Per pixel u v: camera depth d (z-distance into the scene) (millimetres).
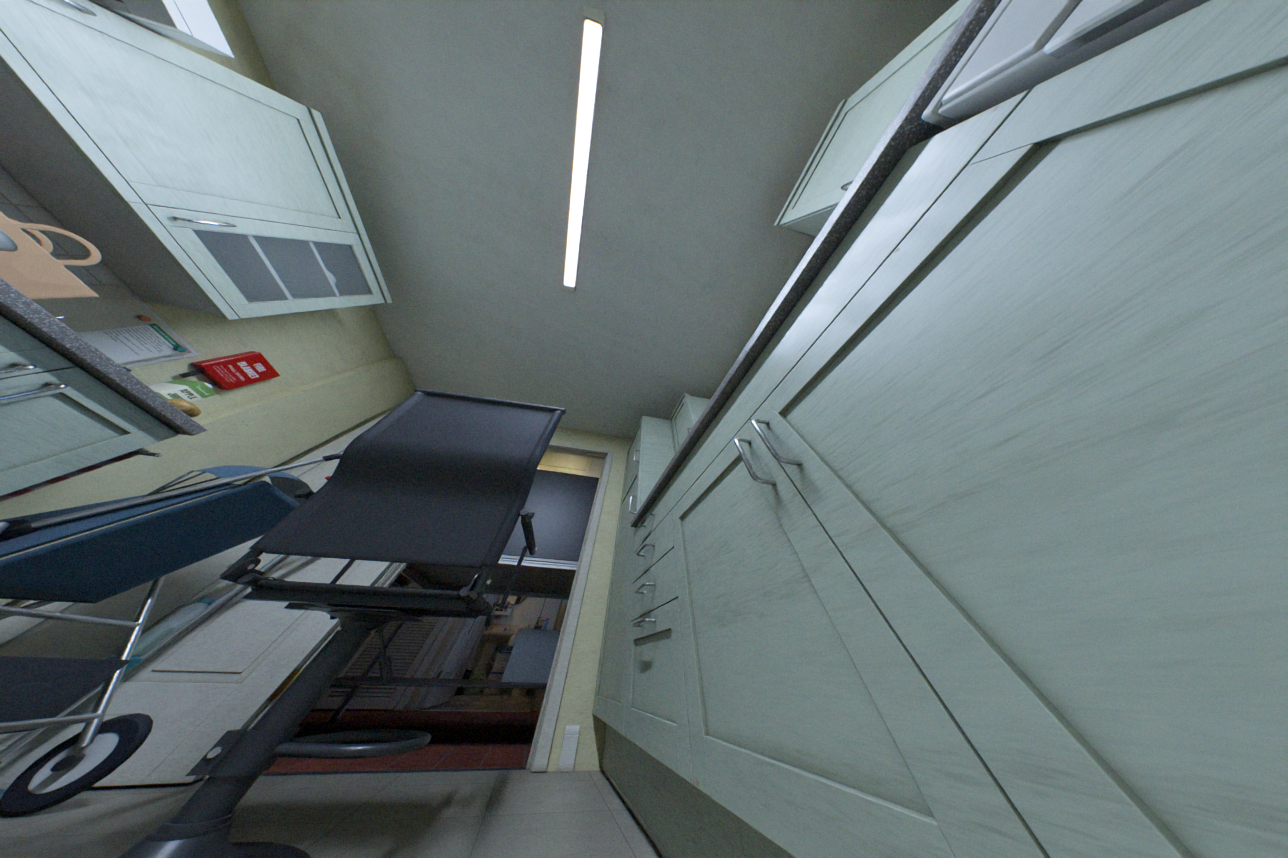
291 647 976
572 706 1053
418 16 1017
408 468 791
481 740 1286
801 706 275
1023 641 159
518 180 1352
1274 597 107
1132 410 147
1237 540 115
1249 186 134
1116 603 136
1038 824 135
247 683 885
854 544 263
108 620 747
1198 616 118
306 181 1108
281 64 1106
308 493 710
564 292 1745
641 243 1538
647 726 572
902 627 209
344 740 557
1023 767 144
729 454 567
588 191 1377
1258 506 114
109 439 693
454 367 2198
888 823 186
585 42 1029
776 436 430
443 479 796
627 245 1547
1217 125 147
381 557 642
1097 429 156
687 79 1112
